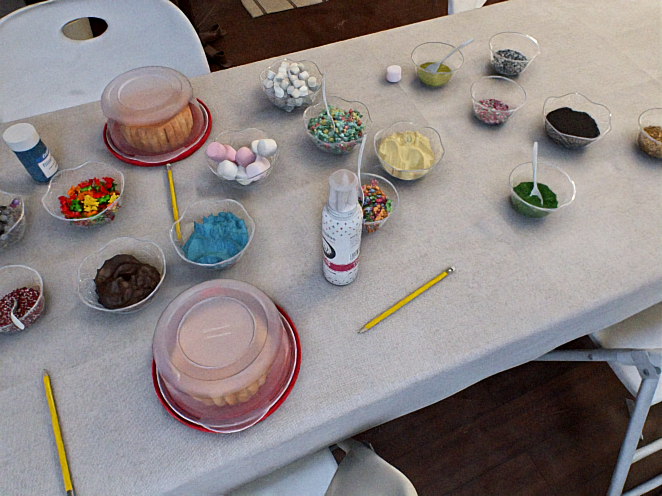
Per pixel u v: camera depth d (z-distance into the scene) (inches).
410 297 29.22
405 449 52.29
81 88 44.96
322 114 36.41
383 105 39.54
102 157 36.17
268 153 33.50
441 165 35.77
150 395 26.14
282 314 28.51
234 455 24.54
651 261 31.05
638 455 40.86
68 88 44.49
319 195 34.12
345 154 36.39
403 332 28.24
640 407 36.53
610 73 41.96
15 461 24.26
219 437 24.93
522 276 30.40
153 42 44.92
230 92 40.43
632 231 32.39
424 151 34.47
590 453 52.10
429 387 28.54
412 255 31.28
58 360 27.24
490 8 47.73
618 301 30.44
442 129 37.95
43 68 42.97
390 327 28.42
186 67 46.35
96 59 44.43
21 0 88.20
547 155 36.37
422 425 53.71
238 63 90.64
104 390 26.29
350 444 32.70
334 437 29.43
